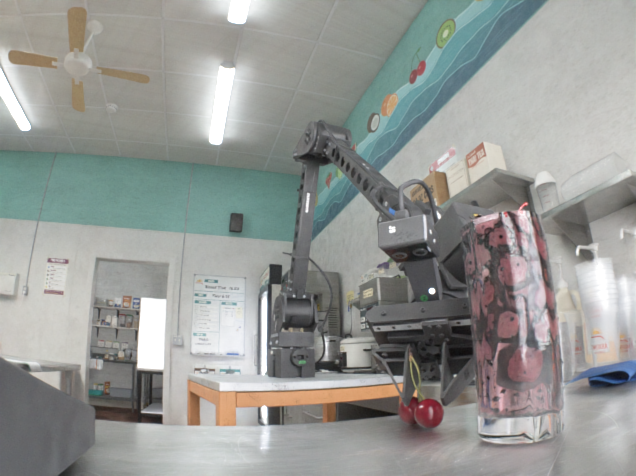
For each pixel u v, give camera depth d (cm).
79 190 395.2
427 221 29.3
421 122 239.1
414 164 246.2
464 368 28.5
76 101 255.3
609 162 108.7
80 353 344.6
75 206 388.5
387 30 261.3
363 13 245.7
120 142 394.6
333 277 351.1
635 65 93.3
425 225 28.7
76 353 344.2
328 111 364.3
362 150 333.2
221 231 438.1
